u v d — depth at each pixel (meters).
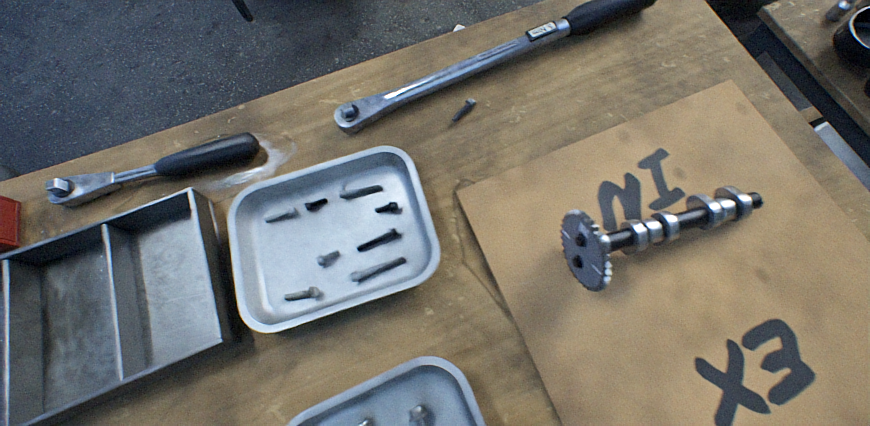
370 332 0.347
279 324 0.324
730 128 0.405
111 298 0.333
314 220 0.381
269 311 0.349
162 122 1.372
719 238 0.365
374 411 0.323
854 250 0.359
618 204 0.379
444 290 0.359
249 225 0.375
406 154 0.375
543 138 0.410
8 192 0.402
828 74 0.476
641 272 0.356
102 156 0.414
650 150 0.398
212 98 1.403
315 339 0.346
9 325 0.329
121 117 1.383
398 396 0.327
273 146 0.414
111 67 1.458
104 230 0.354
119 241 0.363
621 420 0.316
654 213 0.346
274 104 0.432
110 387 0.307
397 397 0.326
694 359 0.330
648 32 0.454
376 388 0.313
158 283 0.363
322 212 0.384
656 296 0.349
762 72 0.432
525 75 0.438
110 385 0.308
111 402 0.333
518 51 0.426
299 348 0.344
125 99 1.408
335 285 0.359
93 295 0.360
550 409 0.323
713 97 0.418
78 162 0.412
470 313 0.351
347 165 0.379
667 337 0.337
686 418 0.316
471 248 0.371
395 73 0.442
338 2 1.545
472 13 1.510
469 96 0.430
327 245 0.372
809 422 0.314
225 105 1.391
